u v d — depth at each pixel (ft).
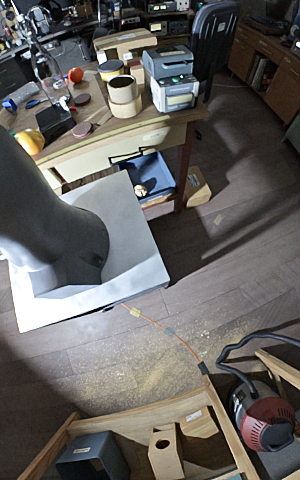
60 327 3.622
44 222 0.788
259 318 3.564
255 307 3.644
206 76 3.214
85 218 1.377
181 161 2.525
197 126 5.319
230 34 2.548
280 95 4.512
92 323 3.652
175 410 2.566
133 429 2.455
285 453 2.025
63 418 2.944
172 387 3.191
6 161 0.488
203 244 4.133
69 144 1.600
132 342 3.517
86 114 1.735
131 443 2.350
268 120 5.434
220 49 2.762
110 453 2.017
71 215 1.165
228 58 5.715
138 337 3.548
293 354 3.249
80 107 1.787
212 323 3.589
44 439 2.741
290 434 1.727
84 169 1.905
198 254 4.066
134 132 1.655
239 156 4.906
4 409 2.925
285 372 2.237
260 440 1.793
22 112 1.864
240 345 3.321
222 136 5.168
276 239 4.116
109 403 3.089
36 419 2.901
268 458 2.081
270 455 2.123
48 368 3.318
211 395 2.470
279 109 4.811
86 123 1.622
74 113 1.757
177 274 3.944
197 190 4.053
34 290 1.024
